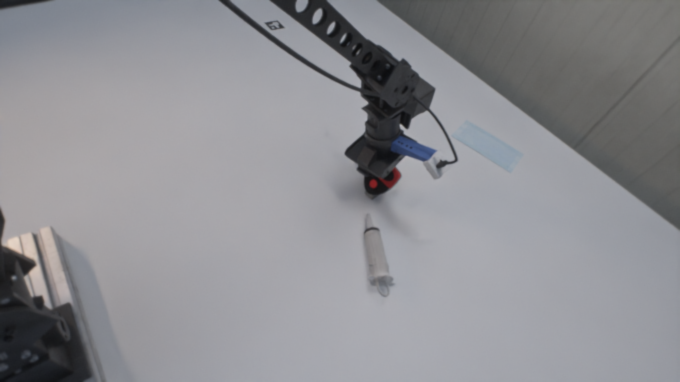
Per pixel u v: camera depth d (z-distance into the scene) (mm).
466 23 1446
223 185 708
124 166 696
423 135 912
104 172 679
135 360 498
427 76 1089
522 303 660
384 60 466
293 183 742
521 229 772
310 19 338
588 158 1273
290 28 1125
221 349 526
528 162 917
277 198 711
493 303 650
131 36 958
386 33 1214
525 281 691
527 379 575
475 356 584
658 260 785
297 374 523
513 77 1377
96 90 810
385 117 572
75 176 663
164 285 569
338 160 805
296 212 698
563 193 867
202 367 507
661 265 777
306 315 578
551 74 1264
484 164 883
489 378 566
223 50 990
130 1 1063
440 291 646
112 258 581
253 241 644
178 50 955
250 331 548
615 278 733
